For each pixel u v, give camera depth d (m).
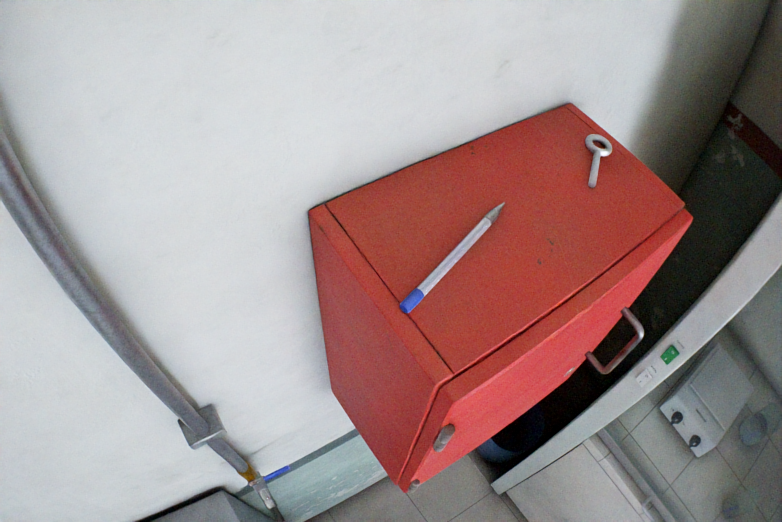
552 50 0.443
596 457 1.054
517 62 0.428
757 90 0.909
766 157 0.967
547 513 1.433
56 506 0.532
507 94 0.457
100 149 0.258
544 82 0.477
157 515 0.777
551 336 0.354
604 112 0.608
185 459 0.648
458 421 0.385
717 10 0.597
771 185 0.982
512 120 0.495
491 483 1.795
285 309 0.509
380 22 0.314
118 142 0.263
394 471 0.609
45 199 0.253
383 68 0.348
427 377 0.332
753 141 0.988
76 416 0.421
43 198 0.251
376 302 0.363
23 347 0.316
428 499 1.754
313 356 0.628
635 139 0.752
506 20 0.377
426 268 0.383
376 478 1.714
